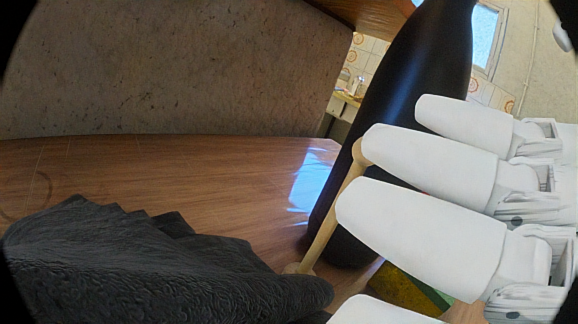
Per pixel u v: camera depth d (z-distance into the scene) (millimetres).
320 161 371
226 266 122
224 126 349
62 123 184
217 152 281
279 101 390
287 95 393
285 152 354
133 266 61
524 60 836
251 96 351
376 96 146
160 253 89
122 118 240
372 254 173
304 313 74
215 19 251
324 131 1924
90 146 189
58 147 161
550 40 630
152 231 114
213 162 259
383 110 141
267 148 344
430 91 123
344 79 1743
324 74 419
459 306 169
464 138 53
